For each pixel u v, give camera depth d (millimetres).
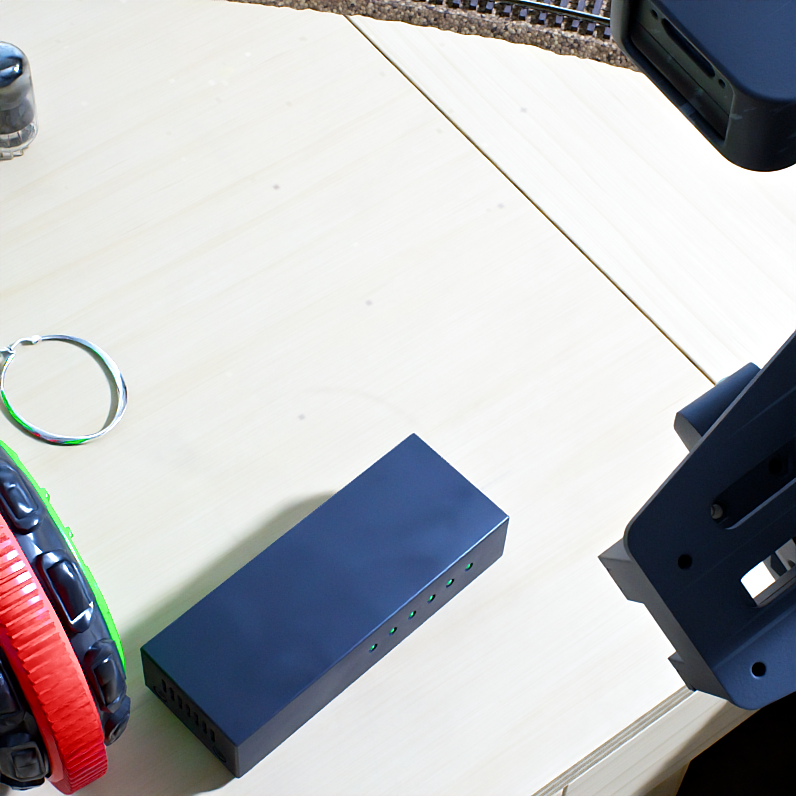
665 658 589
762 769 1705
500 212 685
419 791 560
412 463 593
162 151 693
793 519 358
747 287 672
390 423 632
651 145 707
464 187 691
